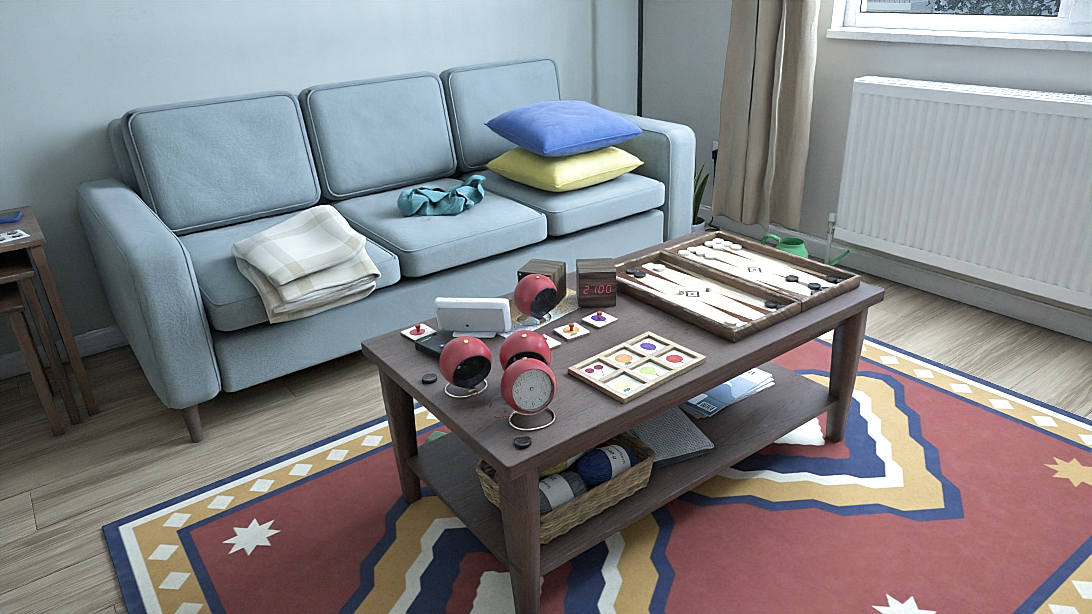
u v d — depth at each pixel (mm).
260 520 1816
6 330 2497
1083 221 2270
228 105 2451
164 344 1934
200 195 2418
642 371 1508
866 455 1945
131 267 1843
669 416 1866
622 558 1650
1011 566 1591
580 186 2663
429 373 1548
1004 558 1612
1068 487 1808
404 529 1764
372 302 2273
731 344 1606
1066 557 1609
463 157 2969
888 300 2786
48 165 2421
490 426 1364
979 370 2315
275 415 2248
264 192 2529
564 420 1371
